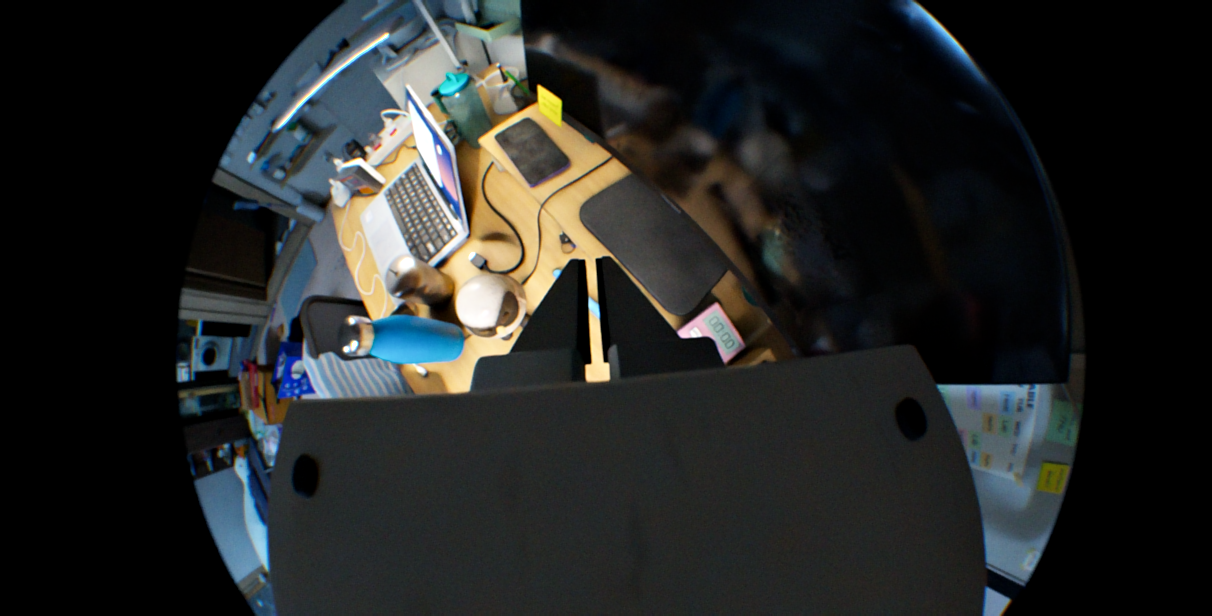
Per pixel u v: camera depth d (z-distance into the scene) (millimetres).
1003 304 53
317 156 629
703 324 376
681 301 385
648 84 157
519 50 360
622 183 374
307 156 545
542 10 111
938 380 133
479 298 327
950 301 95
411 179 423
